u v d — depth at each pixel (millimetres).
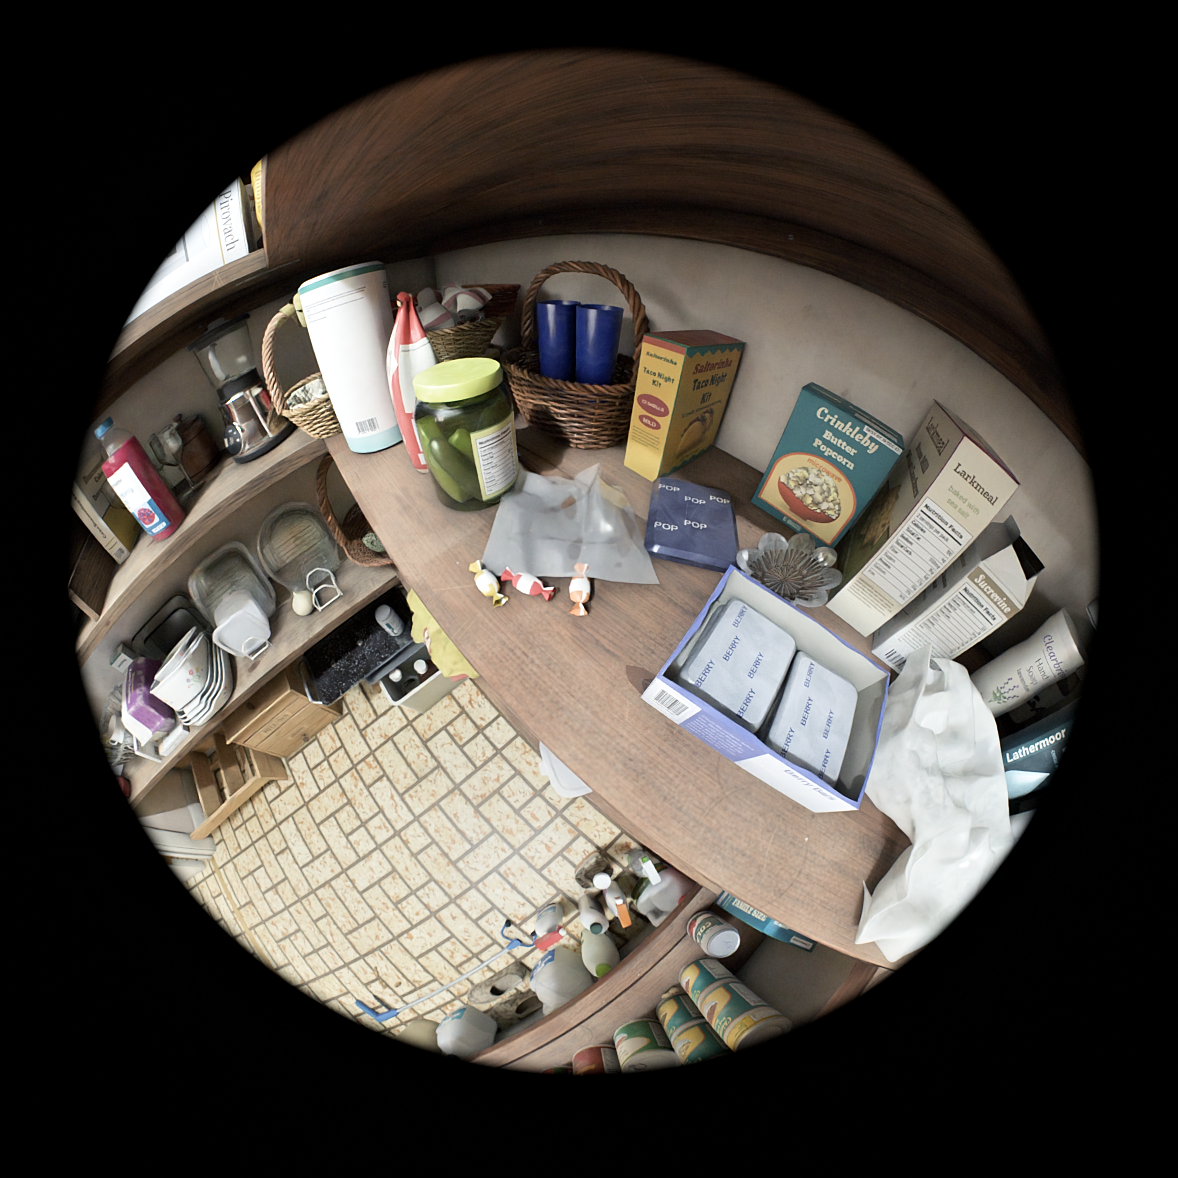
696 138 77
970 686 150
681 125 66
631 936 592
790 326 290
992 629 136
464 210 281
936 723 158
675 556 307
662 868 695
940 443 157
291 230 133
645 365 307
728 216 219
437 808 847
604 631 266
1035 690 105
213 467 433
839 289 218
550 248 428
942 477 146
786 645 229
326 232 193
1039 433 105
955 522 150
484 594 274
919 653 201
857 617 264
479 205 265
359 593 782
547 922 539
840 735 178
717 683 210
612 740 210
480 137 83
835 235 160
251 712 644
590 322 345
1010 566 108
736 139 66
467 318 414
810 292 245
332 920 460
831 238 167
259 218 146
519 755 1004
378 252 490
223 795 614
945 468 141
